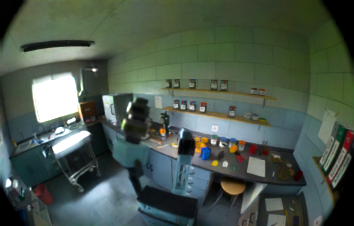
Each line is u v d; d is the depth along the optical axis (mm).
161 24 1104
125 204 1210
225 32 1046
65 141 1241
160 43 1582
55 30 487
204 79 1382
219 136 1453
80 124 2018
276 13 422
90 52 1636
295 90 746
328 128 263
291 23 411
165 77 1702
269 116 1020
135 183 479
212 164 1018
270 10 431
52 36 544
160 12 829
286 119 885
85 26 735
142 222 961
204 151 1073
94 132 2107
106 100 1932
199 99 1493
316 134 442
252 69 1016
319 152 334
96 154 2158
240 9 610
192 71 1440
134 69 2049
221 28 1053
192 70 1436
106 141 2411
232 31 995
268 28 723
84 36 948
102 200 1171
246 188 1194
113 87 2668
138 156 430
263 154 1022
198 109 1539
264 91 905
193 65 1408
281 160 785
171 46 1498
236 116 1215
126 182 1657
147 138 1585
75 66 1845
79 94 1983
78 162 1887
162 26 1161
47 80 1284
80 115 2034
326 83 283
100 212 948
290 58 685
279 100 906
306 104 670
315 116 494
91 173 1684
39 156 899
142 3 642
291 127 851
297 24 357
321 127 372
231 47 1074
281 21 487
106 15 690
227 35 1048
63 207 699
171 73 1625
